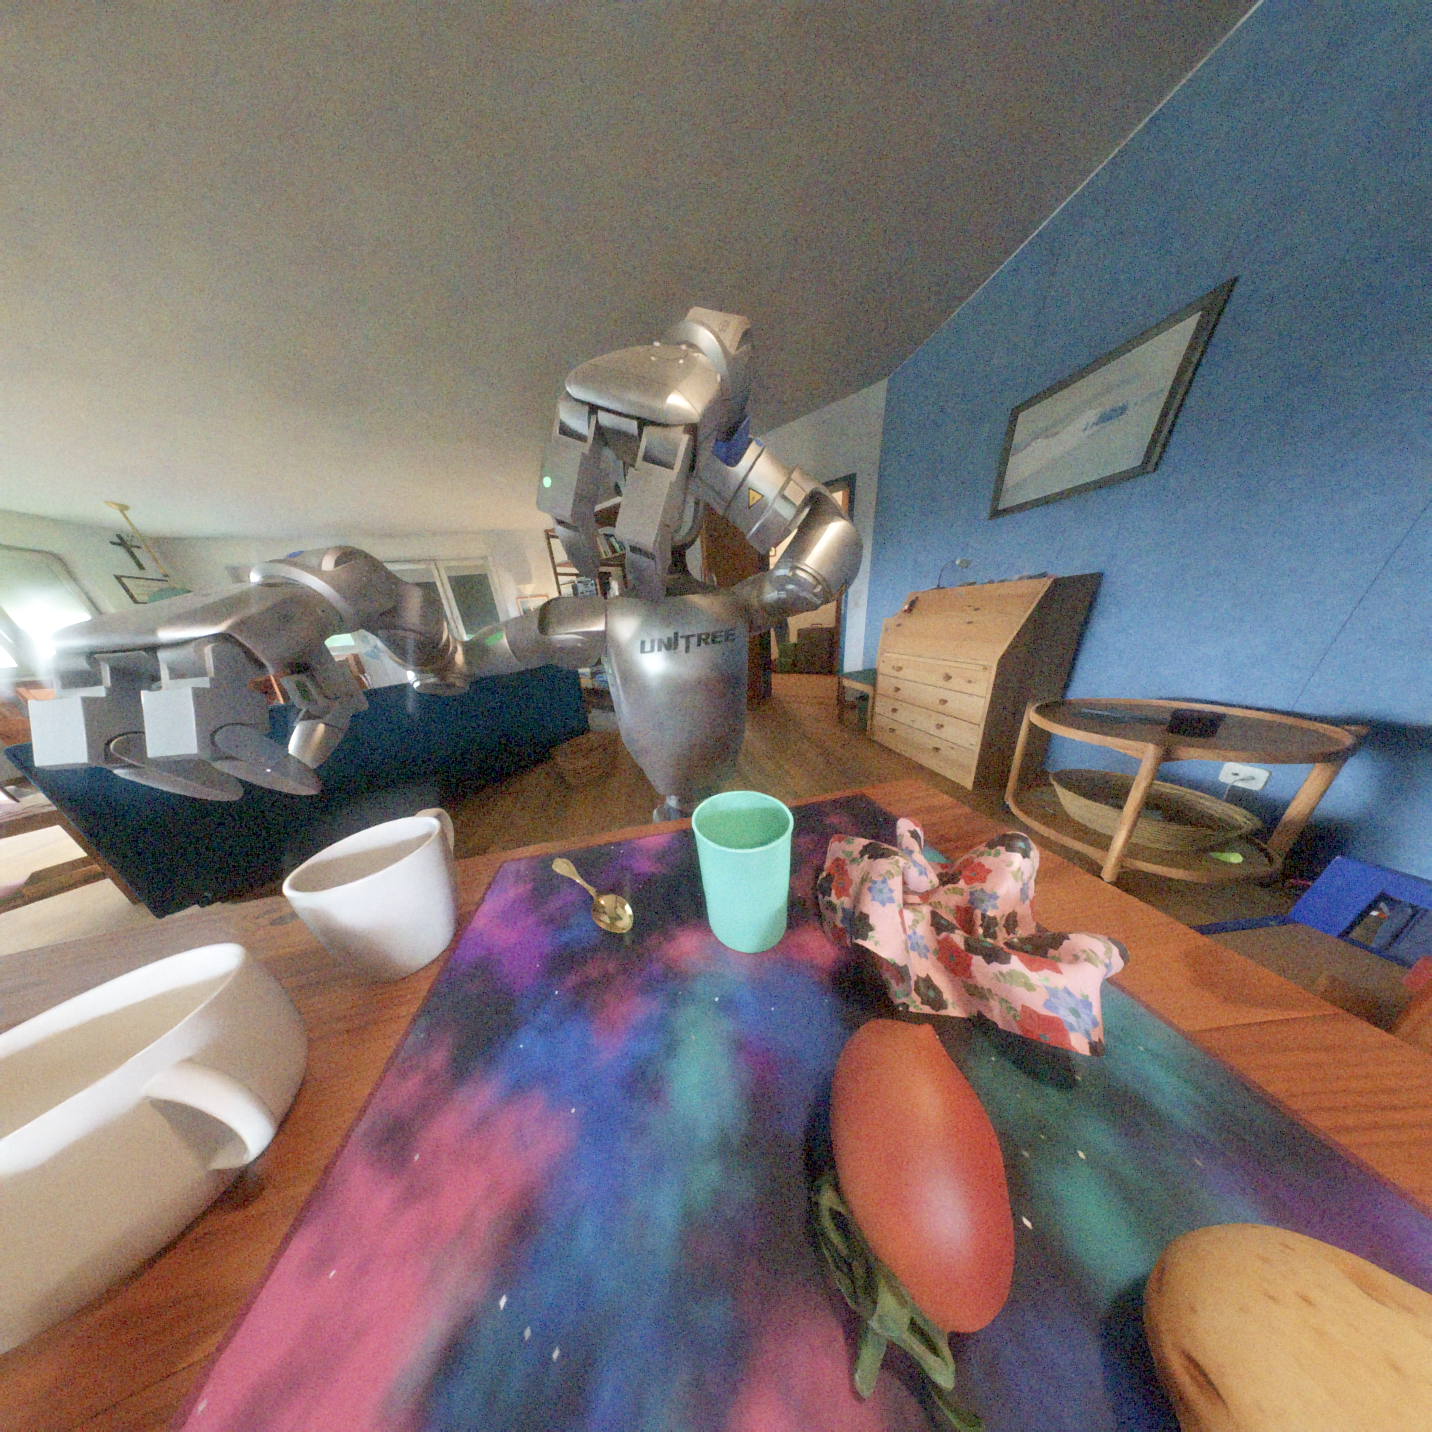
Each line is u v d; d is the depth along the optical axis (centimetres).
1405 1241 15.1
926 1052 14.2
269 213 136.3
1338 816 118.7
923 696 206.0
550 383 220.4
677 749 46.9
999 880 24.0
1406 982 70.7
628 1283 14.2
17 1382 15.7
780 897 24.2
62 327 183.5
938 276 182.7
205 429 253.8
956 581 220.2
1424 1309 11.0
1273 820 128.1
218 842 147.3
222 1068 16.8
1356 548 111.3
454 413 242.8
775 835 27.6
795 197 140.5
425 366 201.5
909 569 254.3
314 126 116.9
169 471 310.0
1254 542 124.0
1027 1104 17.6
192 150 123.4
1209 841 115.7
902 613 227.7
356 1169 18.1
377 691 178.8
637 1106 18.4
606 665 48.2
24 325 184.1
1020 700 171.0
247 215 137.2
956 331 206.4
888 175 139.4
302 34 103.4
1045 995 17.9
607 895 30.9
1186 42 128.9
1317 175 116.1
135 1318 16.1
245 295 163.7
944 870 29.6
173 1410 14.3
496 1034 22.3
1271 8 124.3
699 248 152.5
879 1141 12.9
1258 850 120.1
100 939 35.3
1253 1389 10.2
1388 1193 16.0
